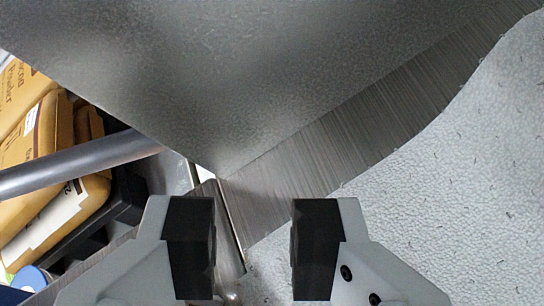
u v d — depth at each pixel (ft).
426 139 0.514
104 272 0.254
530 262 0.399
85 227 4.583
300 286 0.313
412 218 0.494
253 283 0.595
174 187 4.810
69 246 4.719
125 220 4.713
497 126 0.446
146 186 4.988
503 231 0.426
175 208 0.316
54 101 4.401
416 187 0.505
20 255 4.528
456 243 0.457
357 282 0.283
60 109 4.318
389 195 0.519
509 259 0.415
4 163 4.323
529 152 0.412
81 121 4.659
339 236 0.296
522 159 0.418
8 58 8.860
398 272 0.263
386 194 0.522
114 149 0.974
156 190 4.930
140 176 4.998
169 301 0.307
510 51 0.439
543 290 0.382
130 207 4.568
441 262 0.459
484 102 0.461
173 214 0.310
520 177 0.419
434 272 0.460
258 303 0.578
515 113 0.428
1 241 4.193
